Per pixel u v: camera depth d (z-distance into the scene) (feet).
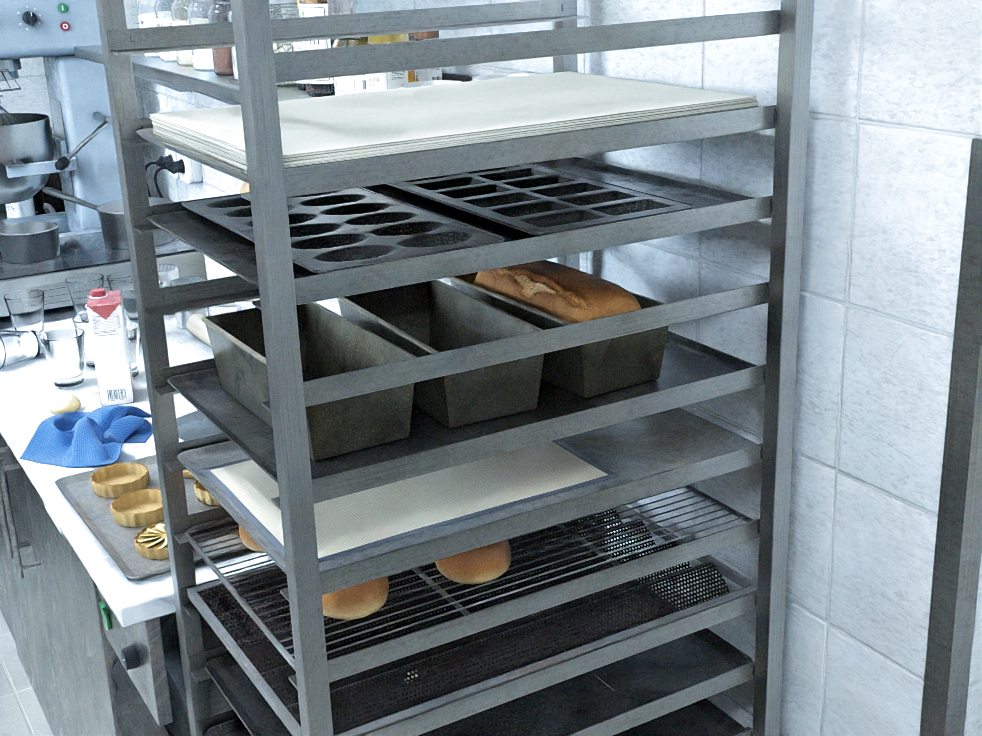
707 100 4.467
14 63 10.889
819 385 4.811
